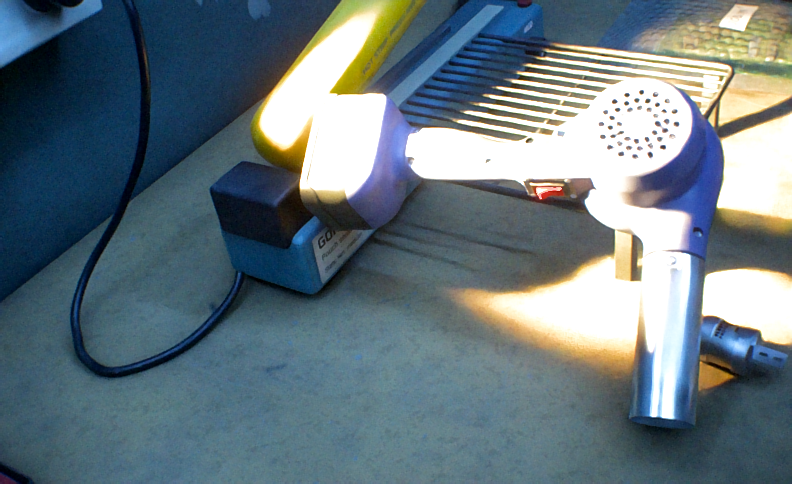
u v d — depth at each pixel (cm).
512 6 84.9
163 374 60.2
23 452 56.4
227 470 52.9
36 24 60.6
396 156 57.4
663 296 50.0
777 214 64.4
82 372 61.5
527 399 54.0
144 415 57.4
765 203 65.6
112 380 60.4
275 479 51.9
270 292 65.5
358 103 57.6
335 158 56.7
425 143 57.1
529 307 60.4
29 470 55.1
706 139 50.3
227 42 84.5
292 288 63.7
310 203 57.1
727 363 52.4
